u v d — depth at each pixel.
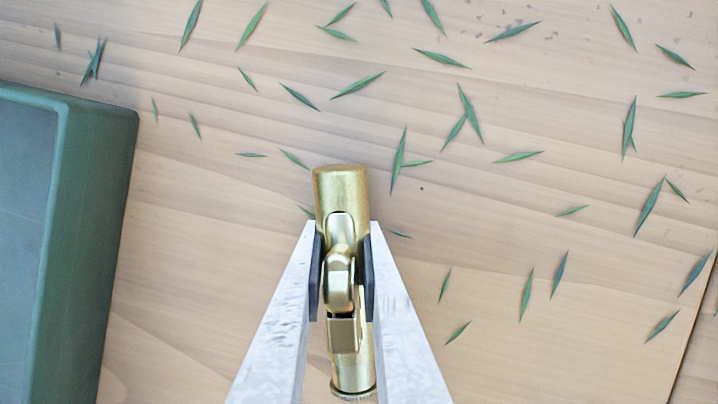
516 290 0.149
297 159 0.151
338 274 0.124
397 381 0.083
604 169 0.143
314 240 0.133
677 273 0.144
